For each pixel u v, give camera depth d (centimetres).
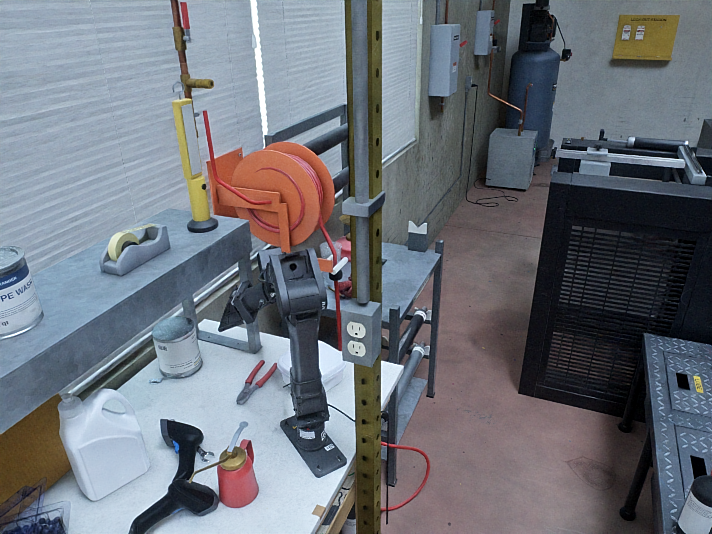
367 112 77.1
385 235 323.1
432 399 267.5
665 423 176.9
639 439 239.7
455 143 461.4
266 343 152.2
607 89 612.9
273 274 99.5
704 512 130.8
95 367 133.3
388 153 312.7
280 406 128.3
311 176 155.6
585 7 586.8
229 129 168.7
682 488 153.1
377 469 114.3
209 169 157.1
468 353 301.6
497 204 517.9
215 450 115.9
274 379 137.6
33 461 104.7
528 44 551.5
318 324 101.1
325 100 227.2
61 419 96.9
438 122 396.6
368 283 89.7
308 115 214.8
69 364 88.5
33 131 108.4
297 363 104.7
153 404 129.7
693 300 216.5
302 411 110.7
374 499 116.1
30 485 103.8
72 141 116.6
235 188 158.6
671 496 150.5
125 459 105.5
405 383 229.9
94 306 95.6
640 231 213.7
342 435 119.4
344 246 227.0
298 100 205.6
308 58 207.2
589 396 254.9
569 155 248.7
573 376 268.7
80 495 105.4
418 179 370.9
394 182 322.7
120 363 141.5
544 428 247.6
